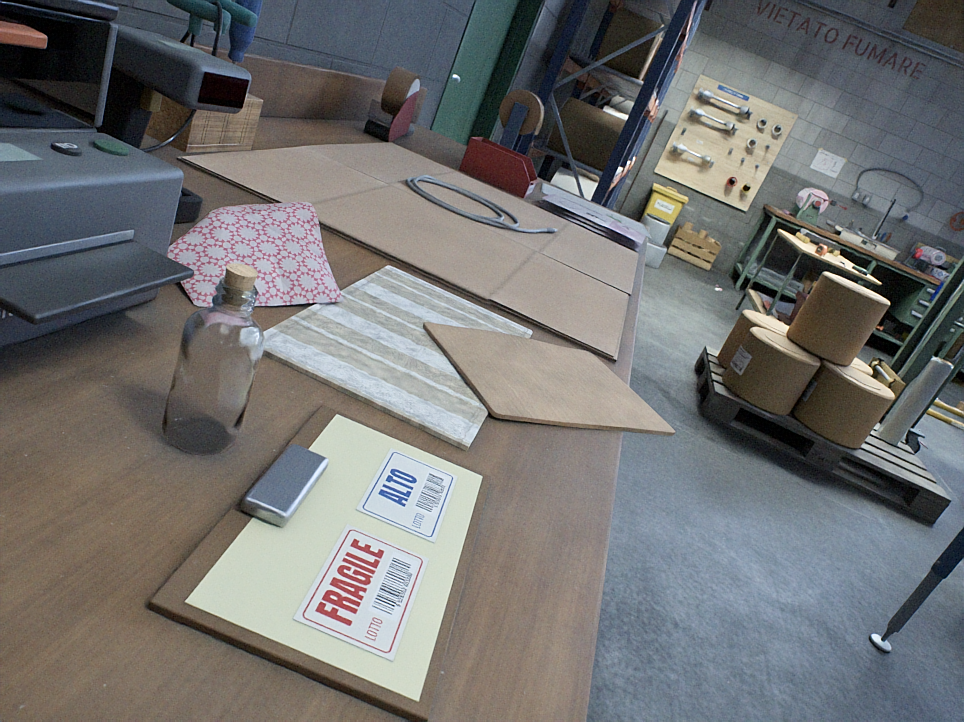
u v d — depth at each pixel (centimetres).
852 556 266.6
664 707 158.7
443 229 95.9
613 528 219.0
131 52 55.3
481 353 61.8
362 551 34.0
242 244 56.6
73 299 34.6
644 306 505.9
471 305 74.0
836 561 257.7
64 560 27.9
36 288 34.2
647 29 339.9
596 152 360.5
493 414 52.8
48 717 22.4
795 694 180.5
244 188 80.5
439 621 31.9
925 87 707.2
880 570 265.0
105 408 37.1
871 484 341.8
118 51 55.8
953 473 423.8
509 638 33.4
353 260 73.6
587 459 53.2
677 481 266.8
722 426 341.2
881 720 184.4
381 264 76.0
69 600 26.4
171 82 54.6
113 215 40.8
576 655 34.1
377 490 38.8
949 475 416.6
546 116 429.0
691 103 761.3
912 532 312.2
